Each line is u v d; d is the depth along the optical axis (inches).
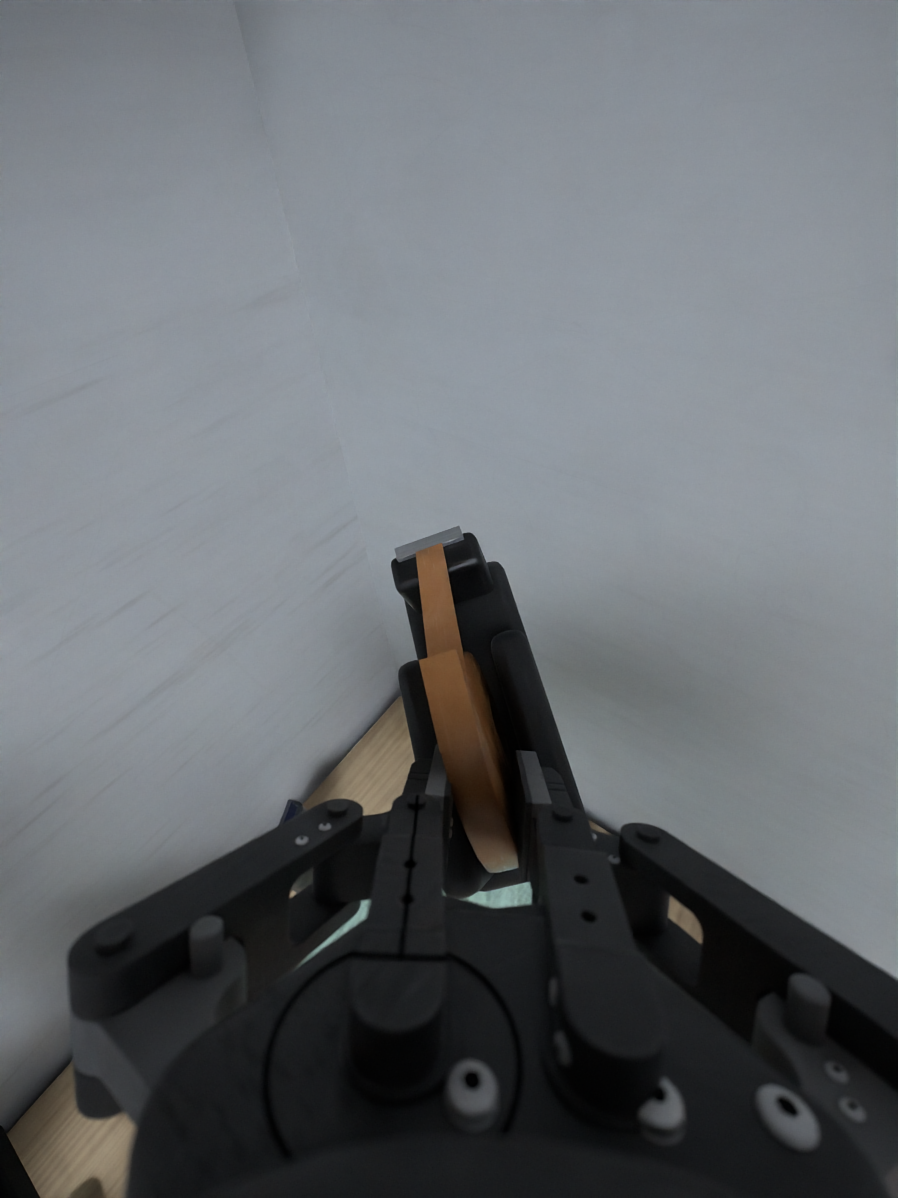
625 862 4.12
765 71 4.61
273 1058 2.24
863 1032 2.53
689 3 4.63
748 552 7.88
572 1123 2.02
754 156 5.03
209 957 2.91
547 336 7.67
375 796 18.73
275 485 11.86
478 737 5.16
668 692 11.24
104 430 8.37
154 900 3.16
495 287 7.68
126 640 10.37
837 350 5.62
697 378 6.73
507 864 5.43
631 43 5.05
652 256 6.15
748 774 11.32
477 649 8.64
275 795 17.69
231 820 16.14
